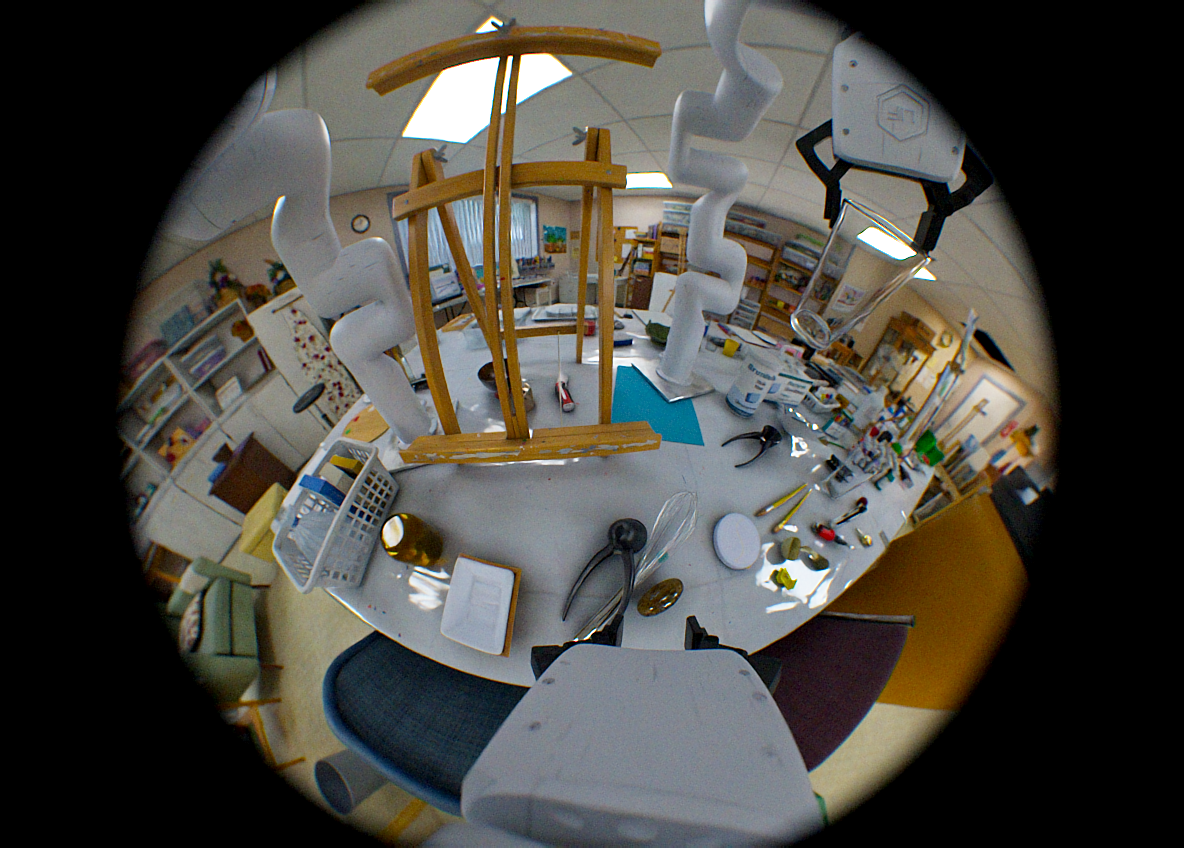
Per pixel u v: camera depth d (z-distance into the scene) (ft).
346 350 0.595
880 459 0.790
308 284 0.257
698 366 2.221
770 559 0.726
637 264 9.401
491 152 0.356
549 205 8.107
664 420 1.531
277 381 1.678
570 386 1.819
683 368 1.741
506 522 0.952
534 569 0.791
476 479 1.122
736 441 1.382
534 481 1.145
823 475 1.068
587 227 0.901
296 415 2.425
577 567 0.812
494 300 0.710
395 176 1.962
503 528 0.927
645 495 1.095
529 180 0.491
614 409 1.606
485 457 0.911
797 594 0.531
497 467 1.196
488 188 0.454
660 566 0.804
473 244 6.570
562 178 0.505
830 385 2.220
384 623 0.407
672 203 6.147
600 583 0.756
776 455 1.266
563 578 0.769
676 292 1.398
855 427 1.401
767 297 7.077
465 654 0.436
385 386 0.872
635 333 2.847
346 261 0.347
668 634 0.557
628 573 0.693
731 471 1.187
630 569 0.704
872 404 1.122
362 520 0.630
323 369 2.861
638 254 8.967
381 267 0.483
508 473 1.171
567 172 0.490
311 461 0.946
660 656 0.186
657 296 9.860
